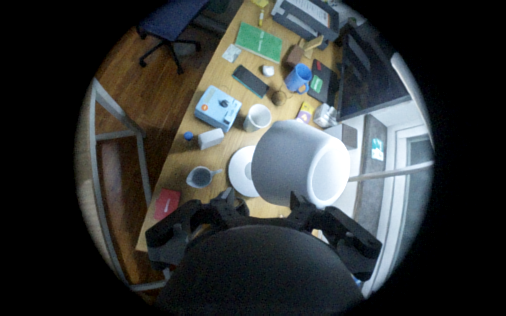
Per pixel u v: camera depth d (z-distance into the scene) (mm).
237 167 556
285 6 638
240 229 52
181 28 832
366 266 76
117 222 985
